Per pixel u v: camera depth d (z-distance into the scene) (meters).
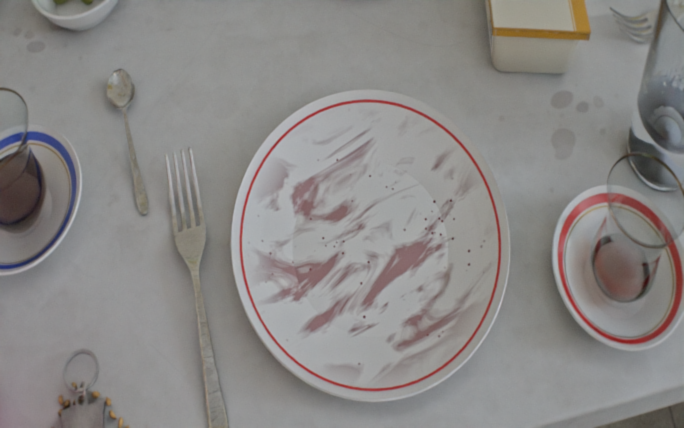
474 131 0.686
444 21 0.741
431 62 0.719
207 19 0.745
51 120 0.697
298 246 0.633
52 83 0.716
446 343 0.586
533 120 0.691
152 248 0.640
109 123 0.694
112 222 0.651
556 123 0.690
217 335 0.607
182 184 0.666
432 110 0.671
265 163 0.653
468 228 0.633
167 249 0.639
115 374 0.593
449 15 0.744
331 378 0.573
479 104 0.699
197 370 0.594
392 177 0.660
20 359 0.598
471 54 0.723
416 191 0.654
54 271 0.631
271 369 0.595
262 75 0.715
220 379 0.591
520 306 0.614
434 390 0.586
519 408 0.578
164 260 0.635
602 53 0.725
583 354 0.595
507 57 0.698
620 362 0.592
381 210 0.647
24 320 0.612
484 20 0.742
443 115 0.668
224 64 0.721
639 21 0.743
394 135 0.671
